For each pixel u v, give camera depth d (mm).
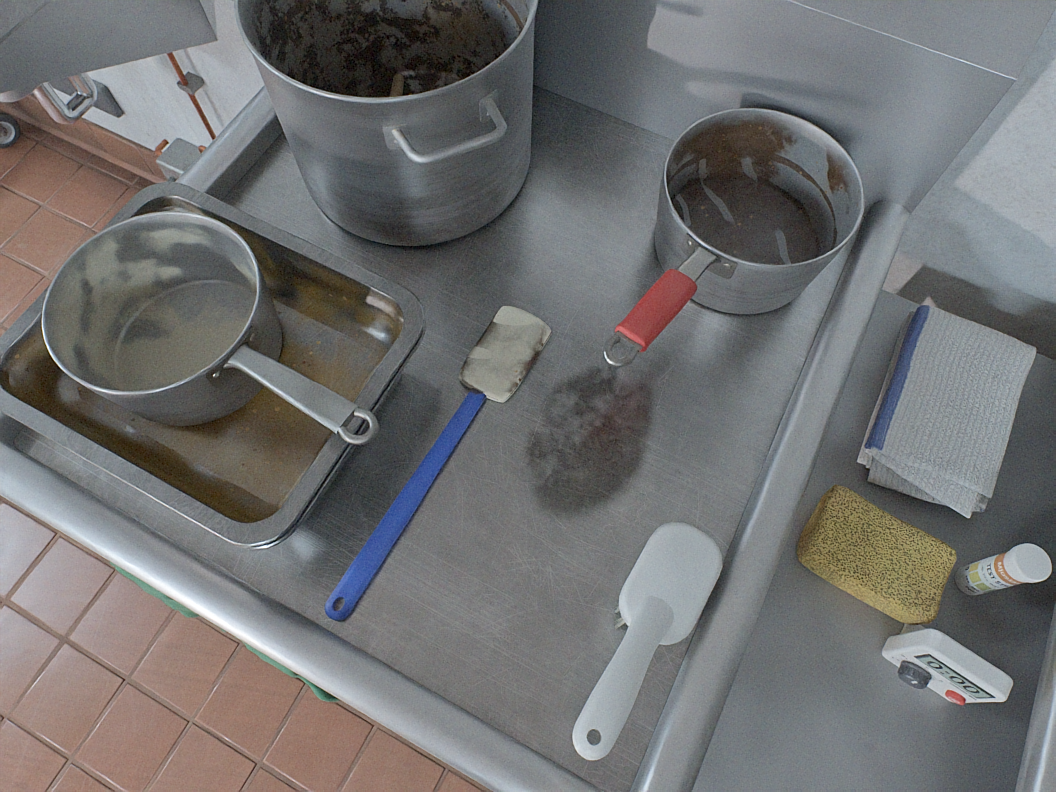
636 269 807
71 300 636
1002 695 626
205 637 1478
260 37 710
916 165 755
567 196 847
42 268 1836
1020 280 900
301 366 699
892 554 721
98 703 1424
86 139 1958
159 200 702
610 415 734
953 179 828
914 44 655
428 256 809
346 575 655
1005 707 706
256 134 843
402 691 595
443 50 884
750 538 651
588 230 827
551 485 703
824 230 790
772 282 706
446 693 625
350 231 811
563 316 780
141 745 1395
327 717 1420
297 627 614
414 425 726
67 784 1366
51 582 1518
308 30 794
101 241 641
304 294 722
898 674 691
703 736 585
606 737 541
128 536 642
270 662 746
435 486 701
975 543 772
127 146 1862
